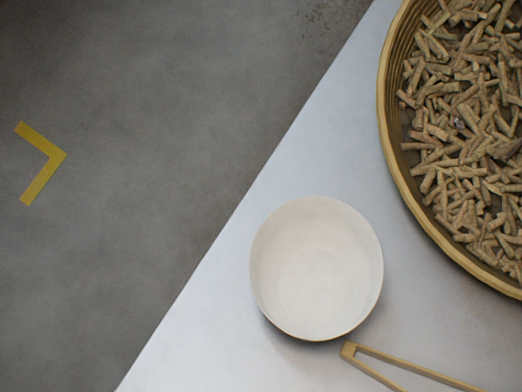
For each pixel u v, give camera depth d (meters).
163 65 2.161
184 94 2.135
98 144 2.090
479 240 1.052
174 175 2.064
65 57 2.169
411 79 1.118
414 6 1.140
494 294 1.043
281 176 1.093
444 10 1.156
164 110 2.120
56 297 1.965
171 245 2.006
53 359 1.919
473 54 1.134
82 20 2.204
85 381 1.903
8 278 1.980
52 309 1.956
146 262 1.993
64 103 2.127
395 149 1.077
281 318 1.020
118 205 2.039
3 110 2.120
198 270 1.053
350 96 1.131
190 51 2.175
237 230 1.070
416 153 1.099
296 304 1.036
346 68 1.144
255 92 2.137
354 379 1.009
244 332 1.028
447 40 1.141
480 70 1.125
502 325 1.030
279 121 2.111
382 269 0.999
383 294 1.043
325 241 1.055
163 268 1.988
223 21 2.203
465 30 1.158
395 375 1.011
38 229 2.019
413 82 1.115
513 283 1.031
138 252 2.000
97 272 1.985
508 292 1.003
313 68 2.159
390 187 1.089
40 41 2.184
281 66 2.161
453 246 1.033
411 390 1.005
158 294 1.968
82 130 2.103
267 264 1.038
